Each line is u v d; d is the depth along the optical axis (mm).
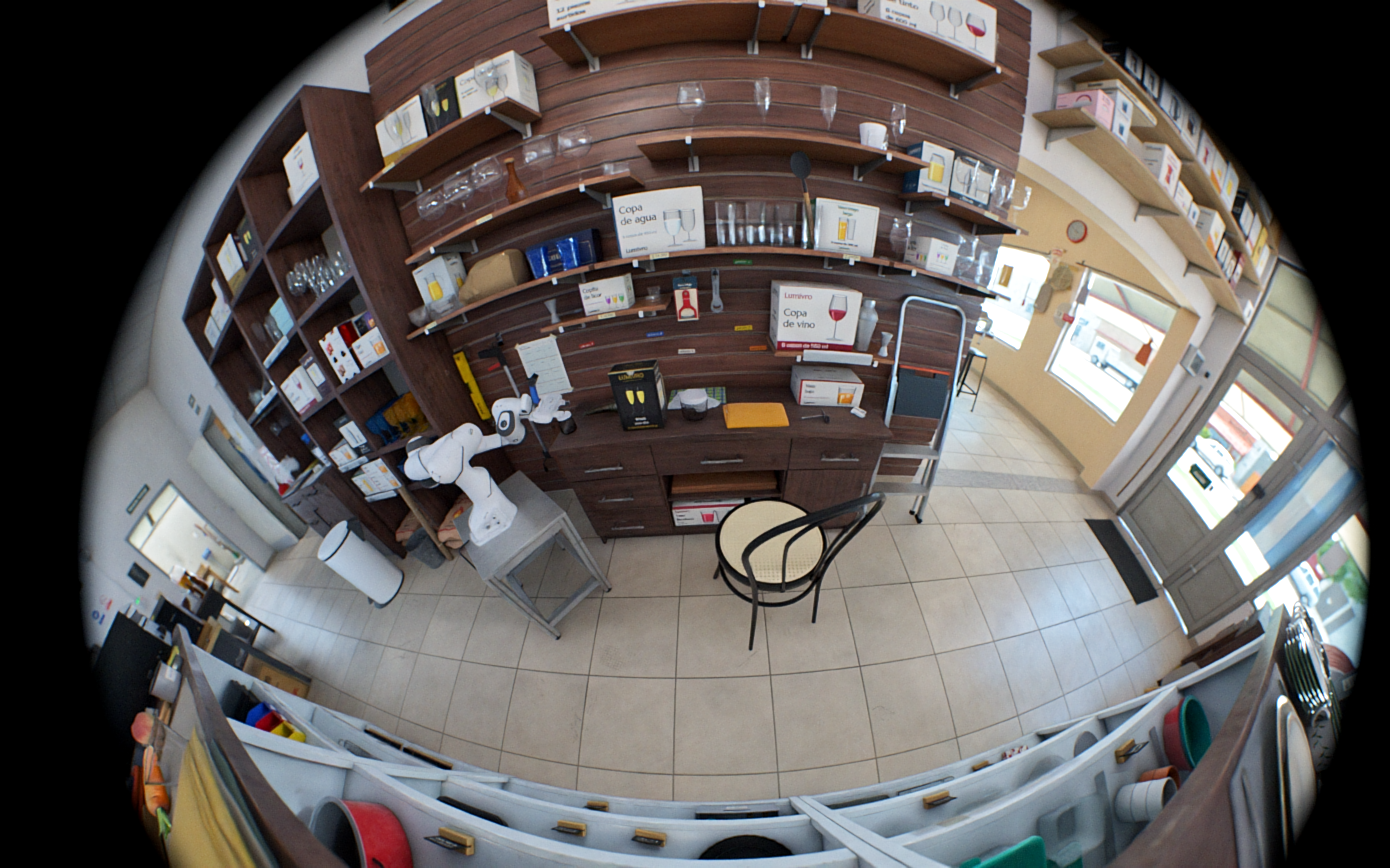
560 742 1057
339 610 1404
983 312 1817
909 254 757
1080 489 1914
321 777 245
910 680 1160
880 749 1002
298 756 205
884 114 373
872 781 929
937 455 1399
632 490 1356
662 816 851
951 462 2077
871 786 891
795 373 1235
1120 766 263
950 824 331
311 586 1547
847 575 1507
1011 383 2857
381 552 1583
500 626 1384
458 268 715
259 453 972
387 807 297
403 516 1663
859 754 1001
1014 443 2318
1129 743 272
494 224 591
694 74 309
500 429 1000
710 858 546
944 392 1214
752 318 1108
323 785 241
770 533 629
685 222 656
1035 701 988
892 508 1780
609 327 1103
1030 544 1557
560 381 1278
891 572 1503
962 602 1362
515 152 439
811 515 606
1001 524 1673
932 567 1505
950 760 924
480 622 1396
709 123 473
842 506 609
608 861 326
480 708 1116
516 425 1036
